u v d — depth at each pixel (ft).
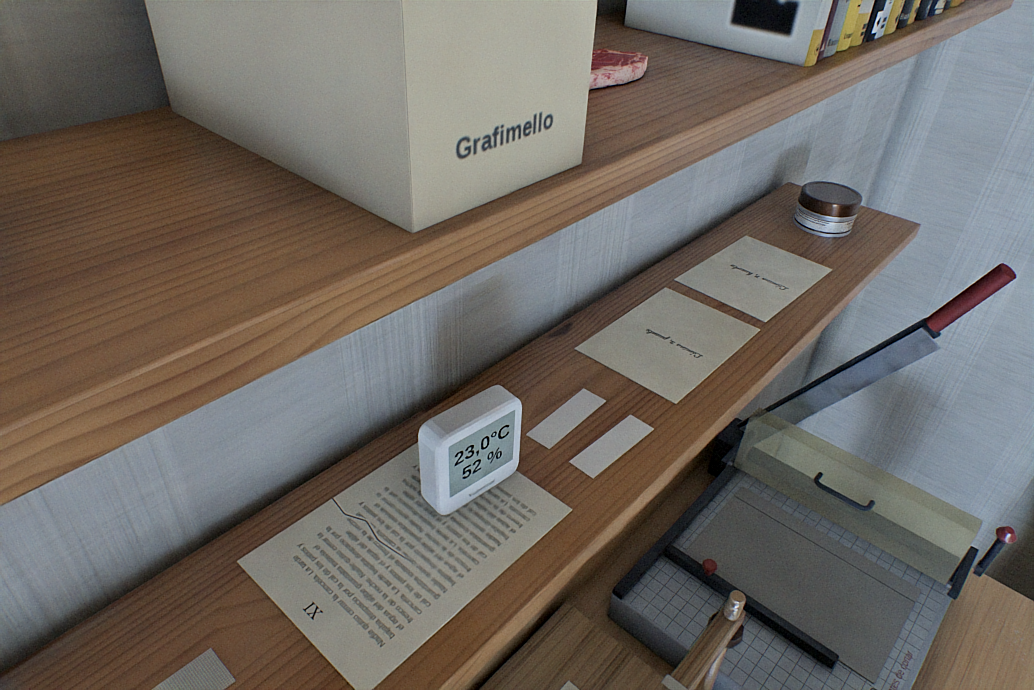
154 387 0.636
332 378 1.797
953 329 5.173
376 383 1.934
